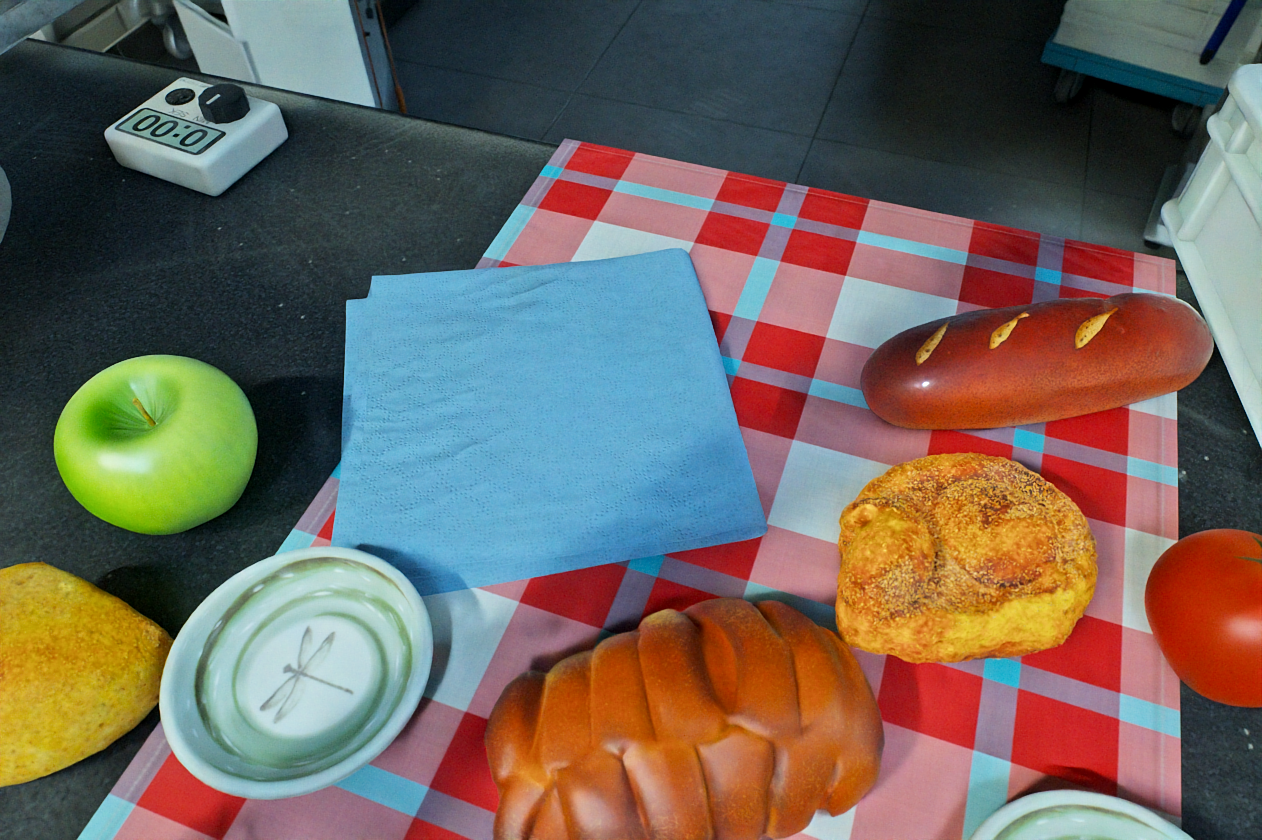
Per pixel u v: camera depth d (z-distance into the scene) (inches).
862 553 12.78
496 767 11.71
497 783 11.69
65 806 12.91
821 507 15.79
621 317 18.54
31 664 12.39
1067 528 13.79
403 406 17.14
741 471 15.75
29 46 26.08
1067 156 82.46
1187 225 19.04
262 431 17.11
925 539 13.01
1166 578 13.16
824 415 17.08
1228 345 17.47
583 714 11.65
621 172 21.86
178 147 21.11
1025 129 85.17
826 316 18.71
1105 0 77.63
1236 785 12.84
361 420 17.00
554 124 86.83
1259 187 17.00
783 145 84.16
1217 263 18.41
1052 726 13.35
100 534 15.74
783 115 87.19
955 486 14.22
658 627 12.48
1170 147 83.07
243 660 13.78
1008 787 12.82
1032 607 12.80
